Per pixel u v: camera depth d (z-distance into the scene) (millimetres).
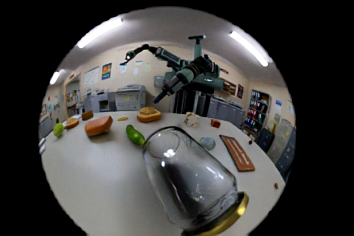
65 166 76
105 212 55
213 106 1820
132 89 1431
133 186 116
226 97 2199
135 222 59
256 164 154
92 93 1509
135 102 1624
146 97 2218
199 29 491
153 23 417
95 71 1429
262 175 105
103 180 107
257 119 1678
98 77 1604
